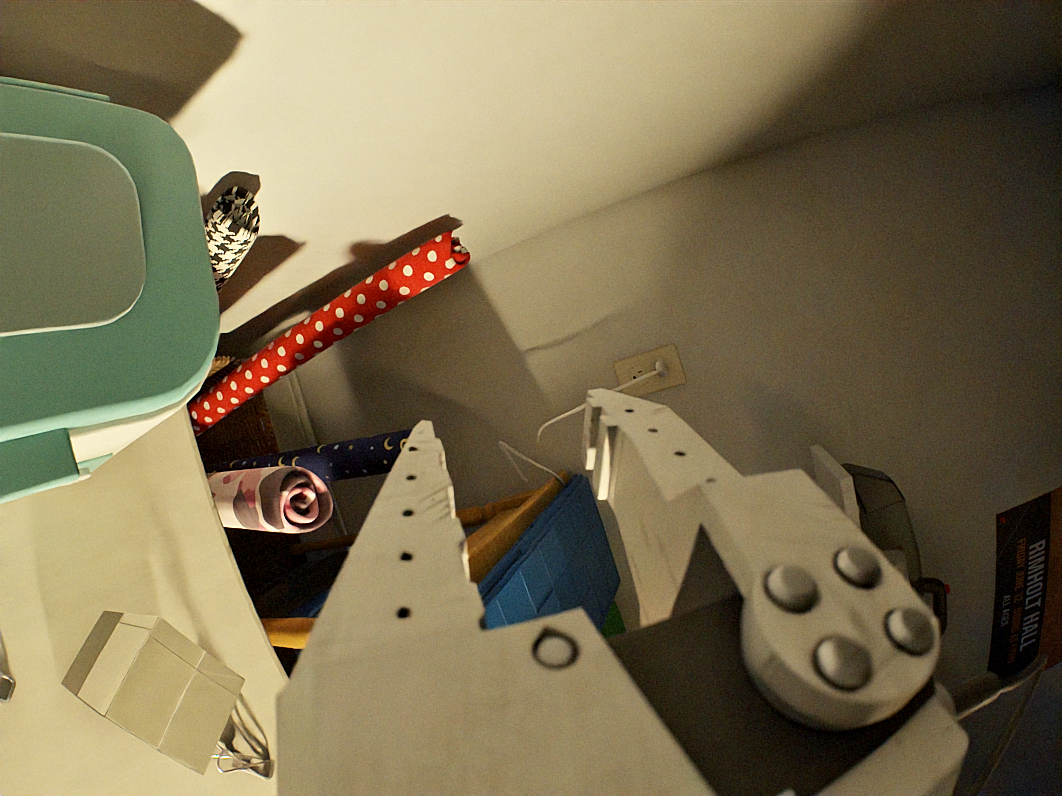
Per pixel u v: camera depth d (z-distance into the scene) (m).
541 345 0.887
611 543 0.888
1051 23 0.252
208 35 0.203
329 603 0.053
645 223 0.793
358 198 0.508
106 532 0.196
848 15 0.326
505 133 0.473
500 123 0.449
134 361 0.130
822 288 0.703
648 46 0.367
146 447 0.234
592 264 0.835
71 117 0.108
